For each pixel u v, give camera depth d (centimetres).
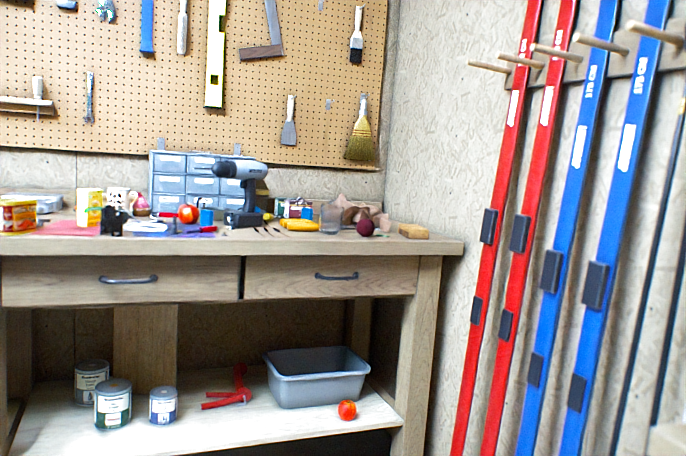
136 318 188.3
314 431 174.9
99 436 162.7
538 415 133.9
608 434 126.4
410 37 219.1
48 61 182.3
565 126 140.8
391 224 210.0
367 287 173.2
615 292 125.4
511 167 152.5
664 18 112.2
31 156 186.6
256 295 160.0
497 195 154.8
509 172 152.5
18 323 182.8
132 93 193.1
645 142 119.0
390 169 233.2
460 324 182.6
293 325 231.6
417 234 175.4
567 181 131.3
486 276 155.6
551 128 139.0
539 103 149.8
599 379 129.1
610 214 118.8
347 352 215.0
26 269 136.8
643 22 120.1
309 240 158.2
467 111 181.4
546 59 144.6
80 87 186.9
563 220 131.1
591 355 119.6
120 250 139.5
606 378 127.3
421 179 208.6
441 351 193.1
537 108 150.5
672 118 113.2
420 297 180.8
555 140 144.0
